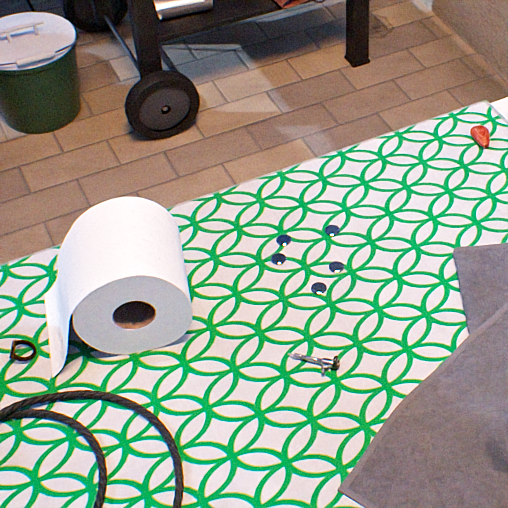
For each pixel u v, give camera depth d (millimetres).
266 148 2298
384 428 884
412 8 2756
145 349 939
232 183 2207
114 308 891
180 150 2282
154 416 879
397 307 990
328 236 1059
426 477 849
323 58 2567
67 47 2194
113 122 2348
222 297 992
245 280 1010
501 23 2450
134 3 2109
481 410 891
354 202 1099
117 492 831
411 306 992
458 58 2588
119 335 916
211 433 876
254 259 1031
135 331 919
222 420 887
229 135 2328
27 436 868
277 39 2623
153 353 938
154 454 859
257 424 885
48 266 1014
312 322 972
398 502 831
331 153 1159
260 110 2400
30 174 2206
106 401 897
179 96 2258
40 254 1026
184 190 2185
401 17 2721
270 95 2445
